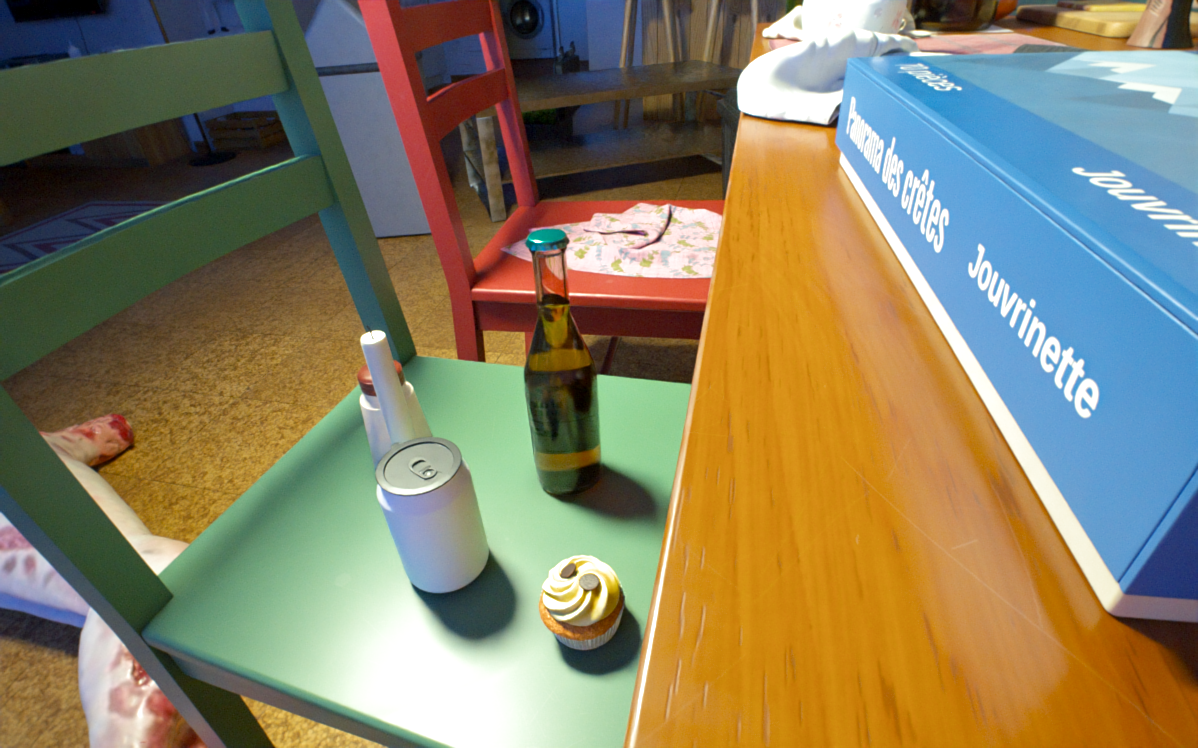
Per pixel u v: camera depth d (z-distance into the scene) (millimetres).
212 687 525
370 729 383
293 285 2069
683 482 128
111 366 1686
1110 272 95
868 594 103
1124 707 84
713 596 105
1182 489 79
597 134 2944
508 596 453
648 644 98
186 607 459
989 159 140
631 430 606
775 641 97
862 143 253
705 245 979
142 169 3679
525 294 882
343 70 2021
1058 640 94
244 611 454
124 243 439
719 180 2757
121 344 1791
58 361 1729
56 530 390
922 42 689
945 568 106
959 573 105
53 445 1155
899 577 105
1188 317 79
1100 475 95
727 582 107
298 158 587
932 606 100
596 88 2392
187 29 3731
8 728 841
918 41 696
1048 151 141
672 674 93
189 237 489
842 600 102
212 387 1563
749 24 3470
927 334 171
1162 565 84
